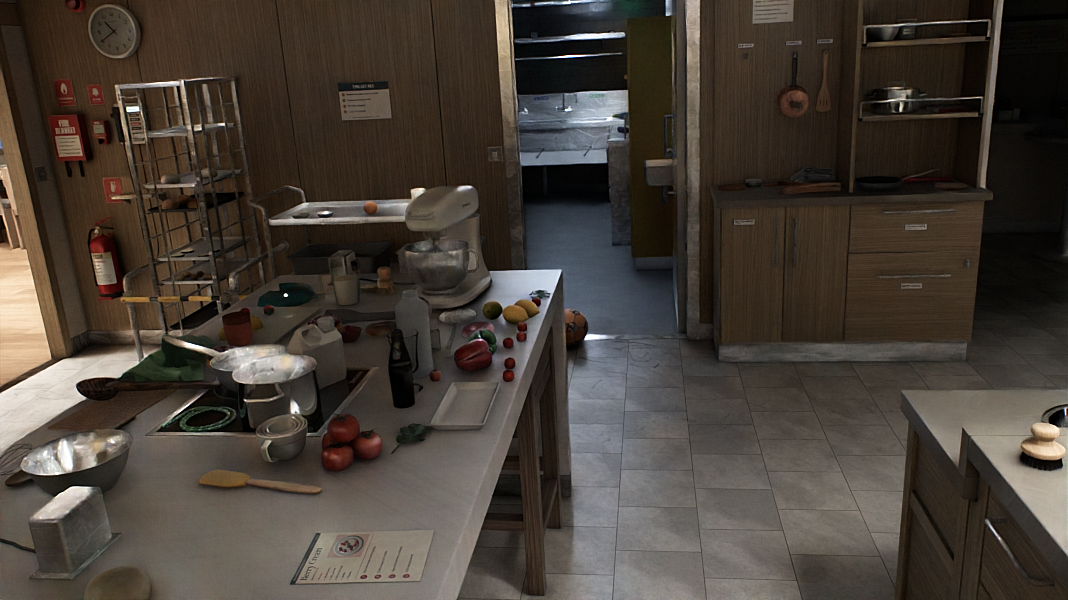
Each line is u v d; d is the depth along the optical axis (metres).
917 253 4.337
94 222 5.360
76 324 5.485
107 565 1.433
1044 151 7.000
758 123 4.662
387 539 1.459
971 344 4.759
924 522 2.139
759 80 4.596
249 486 1.675
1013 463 1.638
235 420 1.984
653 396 4.301
